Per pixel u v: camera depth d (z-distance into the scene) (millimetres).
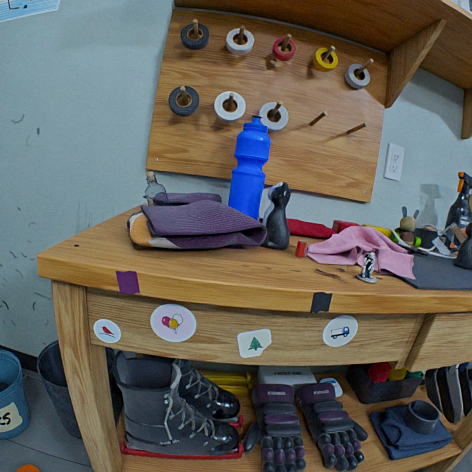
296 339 333
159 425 428
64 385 745
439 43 517
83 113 677
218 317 319
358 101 692
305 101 687
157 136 688
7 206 718
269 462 491
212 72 657
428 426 530
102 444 353
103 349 372
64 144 693
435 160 765
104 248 320
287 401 673
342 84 679
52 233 748
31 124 669
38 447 557
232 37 582
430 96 714
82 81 655
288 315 324
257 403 678
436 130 742
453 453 480
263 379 784
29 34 598
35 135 678
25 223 735
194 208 405
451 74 646
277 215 431
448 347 343
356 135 714
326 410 629
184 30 574
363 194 754
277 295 284
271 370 828
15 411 561
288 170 728
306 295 286
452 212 694
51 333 827
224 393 614
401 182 775
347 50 655
